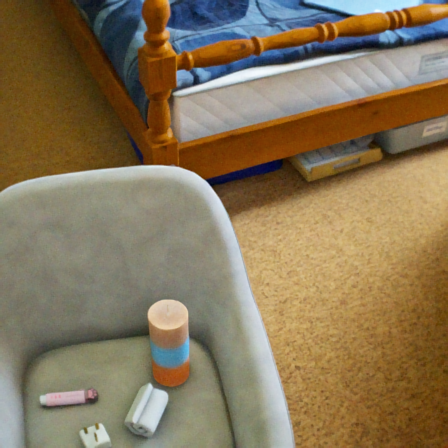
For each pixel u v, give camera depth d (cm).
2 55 329.7
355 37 232.1
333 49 228.5
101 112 296.0
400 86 248.6
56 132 286.0
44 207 138.6
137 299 150.6
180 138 222.6
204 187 143.1
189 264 147.5
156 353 138.6
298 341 214.5
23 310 144.8
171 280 149.4
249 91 222.7
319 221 251.7
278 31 233.0
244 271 148.7
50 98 303.3
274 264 236.8
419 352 211.5
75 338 152.0
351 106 235.5
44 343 150.4
